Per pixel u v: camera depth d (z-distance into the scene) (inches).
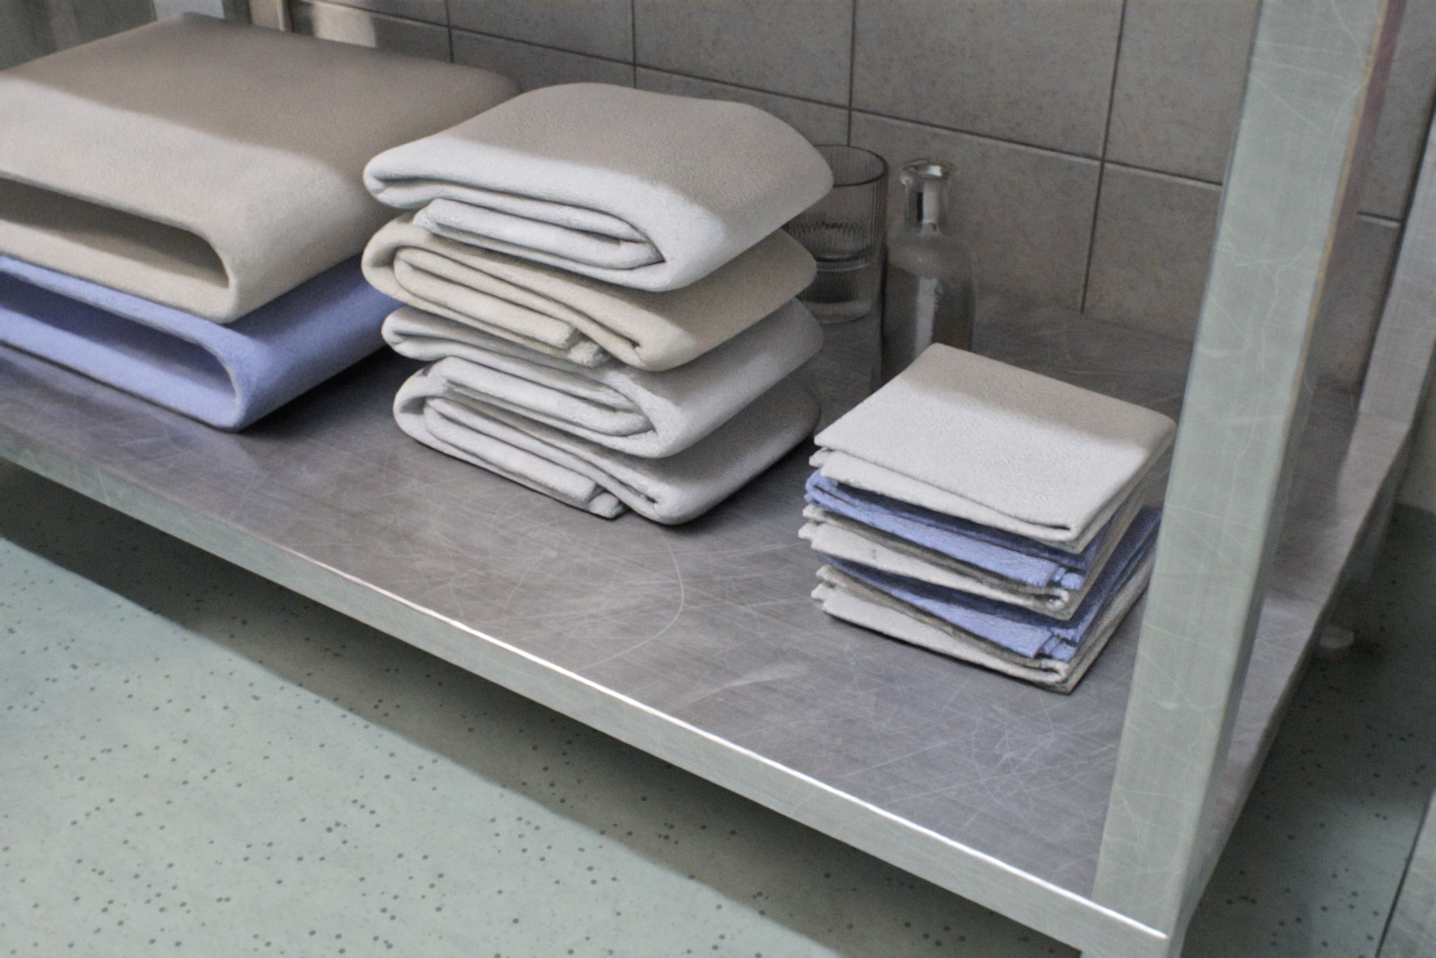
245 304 36.00
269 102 41.83
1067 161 42.48
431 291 34.15
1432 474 40.86
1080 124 41.76
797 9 44.96
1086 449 30.18
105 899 35.51
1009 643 29.05
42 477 50.83
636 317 31.35
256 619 44.33
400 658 42.80
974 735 28.58
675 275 30.36
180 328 36.94
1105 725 28.79
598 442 33.36
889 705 29.30
